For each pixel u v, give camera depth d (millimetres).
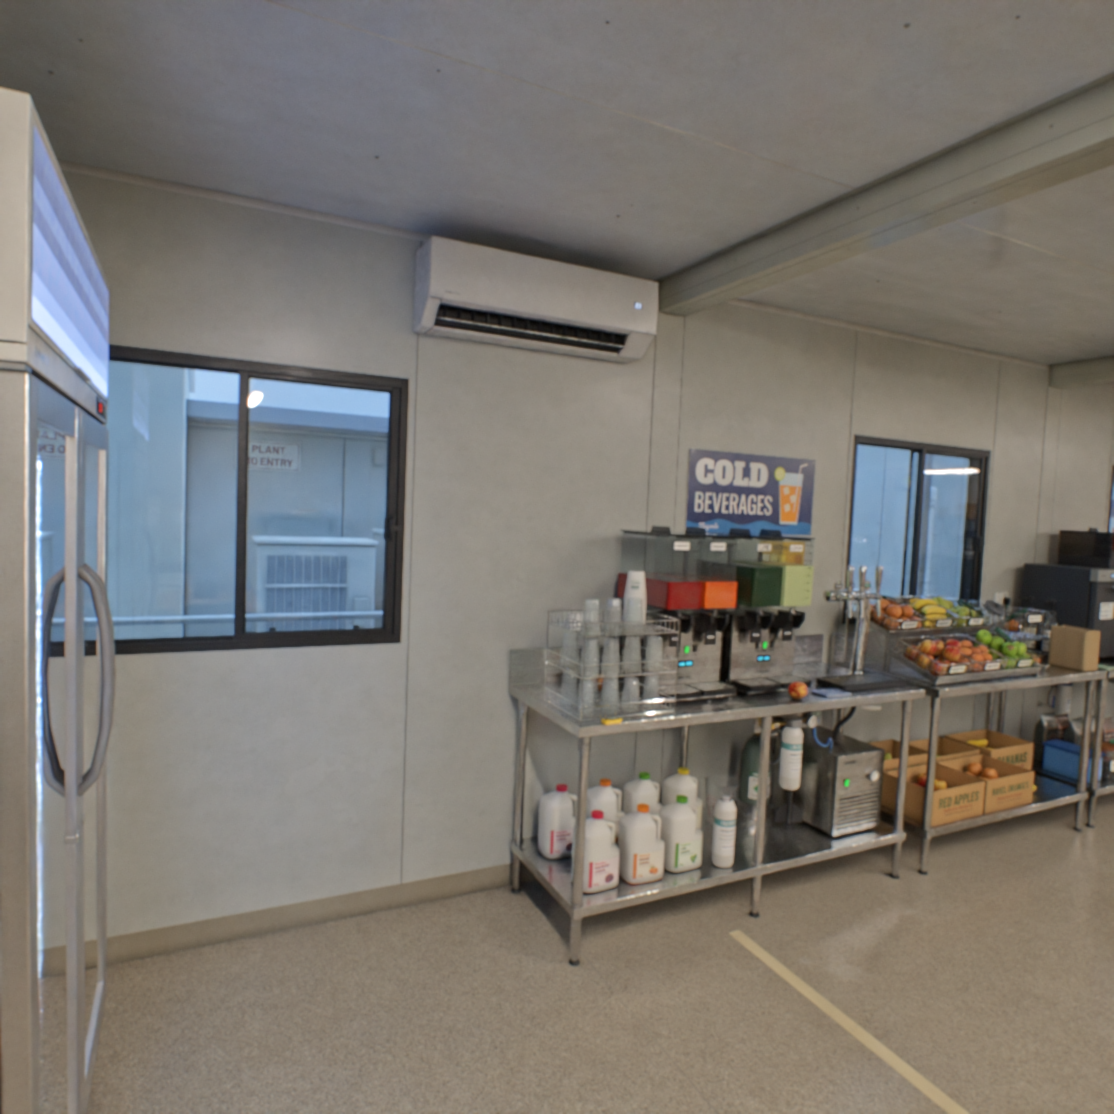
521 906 3065
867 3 1477
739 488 3635
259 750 2733
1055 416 4747
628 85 1808
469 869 3143
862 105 1847
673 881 2886
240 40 1687
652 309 3082
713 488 3565
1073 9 1462
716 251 2931
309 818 2831
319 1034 2274
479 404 3019
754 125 1968
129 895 2573
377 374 2829
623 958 2736
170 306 2505
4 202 1074
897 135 1983
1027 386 4599
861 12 1505
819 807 3399
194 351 2547
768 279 2824
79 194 2368
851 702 3168
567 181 2358
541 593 3203
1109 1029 2437
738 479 3628
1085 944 2940
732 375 3576
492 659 3123
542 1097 2068
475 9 1550
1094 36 1539
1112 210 2378
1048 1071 2237
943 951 2859
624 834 2875
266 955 2656
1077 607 4293
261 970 2570
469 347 2983
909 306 3554
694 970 2680
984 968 2757
